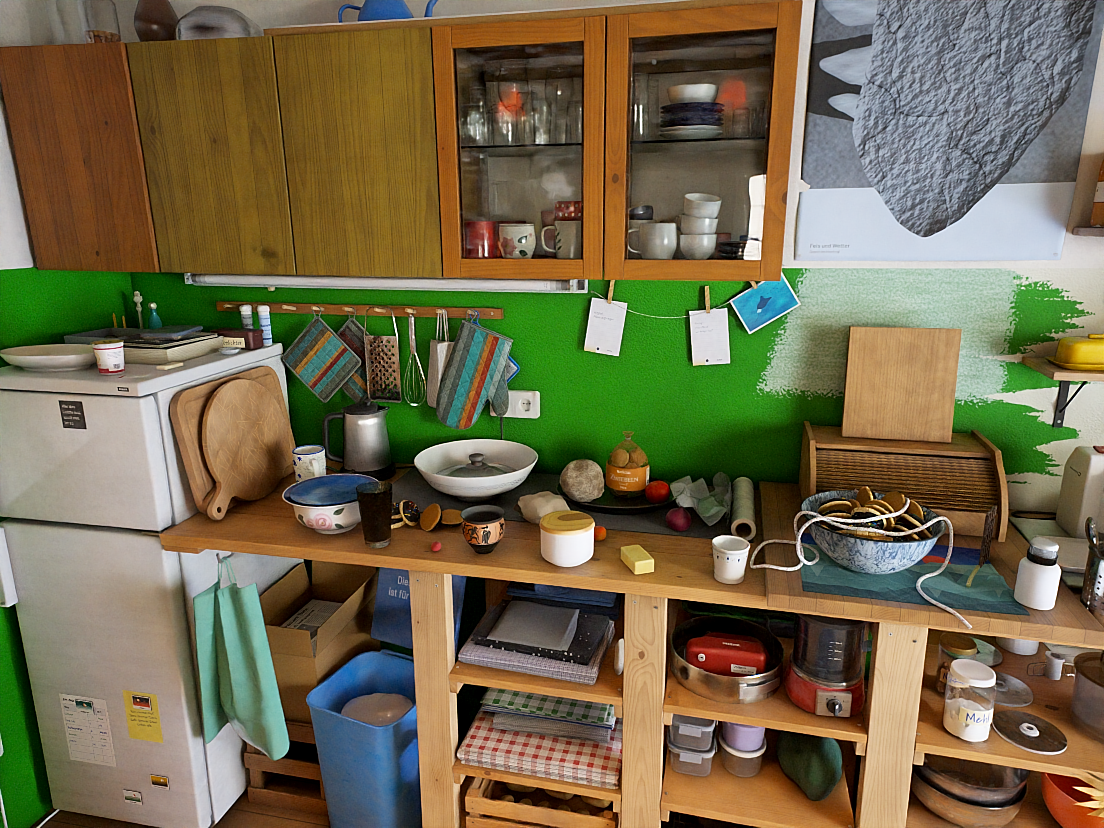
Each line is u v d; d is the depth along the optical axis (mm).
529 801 2067
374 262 1883
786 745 1793
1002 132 1786
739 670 1735
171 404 1887
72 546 1965
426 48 1724
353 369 2283
